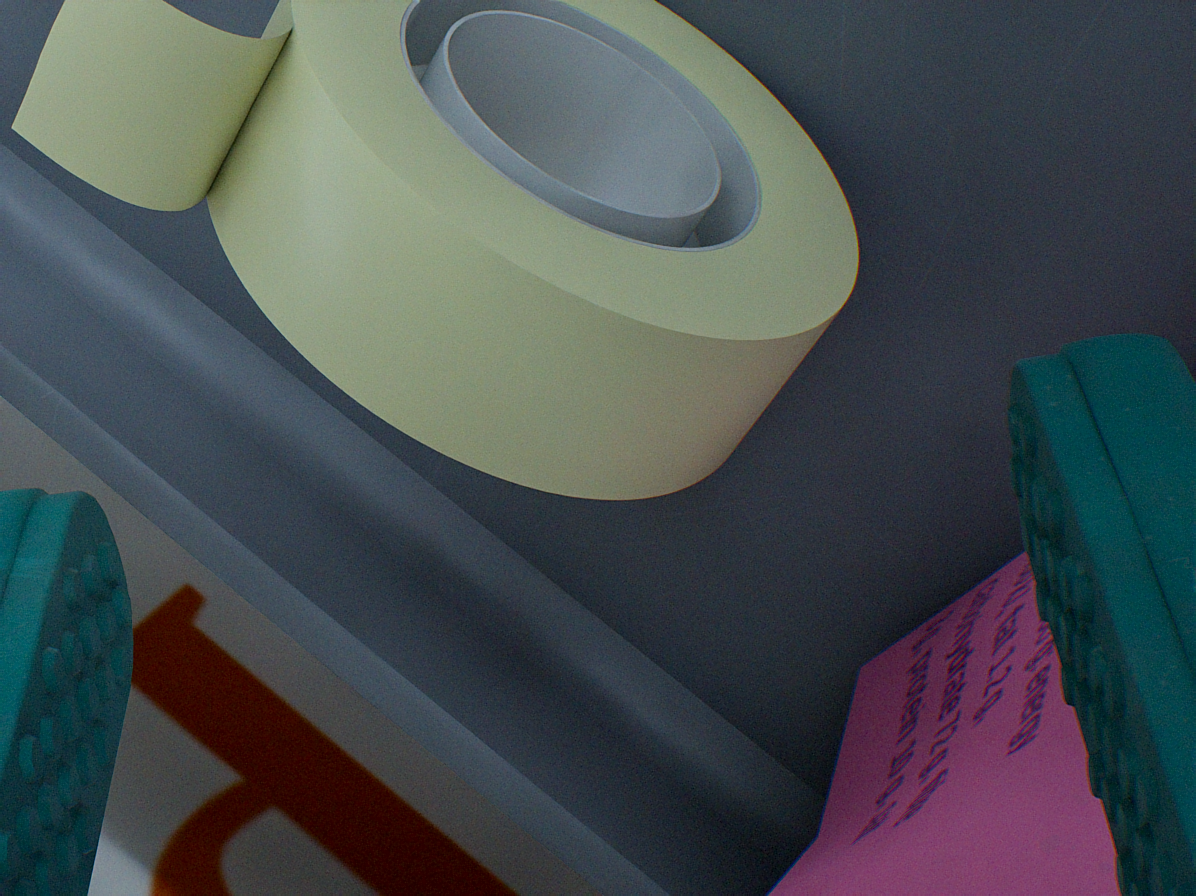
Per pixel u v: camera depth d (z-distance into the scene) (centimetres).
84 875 14.1
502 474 17.3
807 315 17.1
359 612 23.0
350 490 24.3
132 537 43.2
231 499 23.7
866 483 20.9
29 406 24.2
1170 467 12.2
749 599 22.2
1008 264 19.3
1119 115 18.2
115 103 17.7
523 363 16.6
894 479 20.7
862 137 19.7
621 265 16.6
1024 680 16.9
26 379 24.1
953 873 15.9
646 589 22.9
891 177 19.7
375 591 23.4
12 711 13.3
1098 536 11.9
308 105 17.1
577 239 16.7
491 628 23.6
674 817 22.4
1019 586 18.6
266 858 38.2
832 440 21.0
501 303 16.3
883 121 19.5
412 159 16.7
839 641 21.7
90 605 15.2
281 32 17.8
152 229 25.1
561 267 16.3
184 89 17.4
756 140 19.1
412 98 17.3
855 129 19.7
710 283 16.9
